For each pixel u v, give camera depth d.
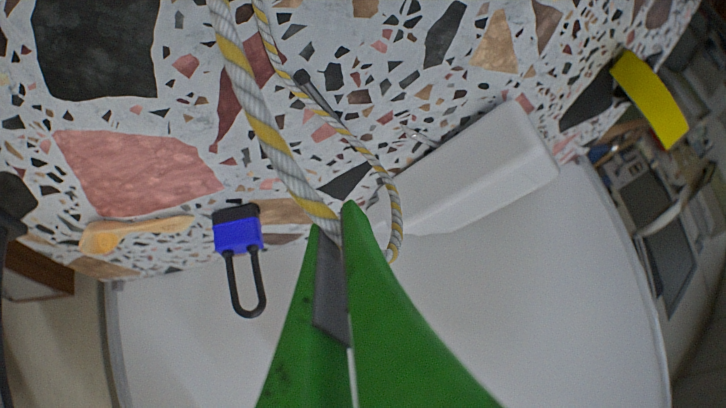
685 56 1.813
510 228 0.488
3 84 0.067
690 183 1.662
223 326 0.381
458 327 0.400
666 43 0.236
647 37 0.220
